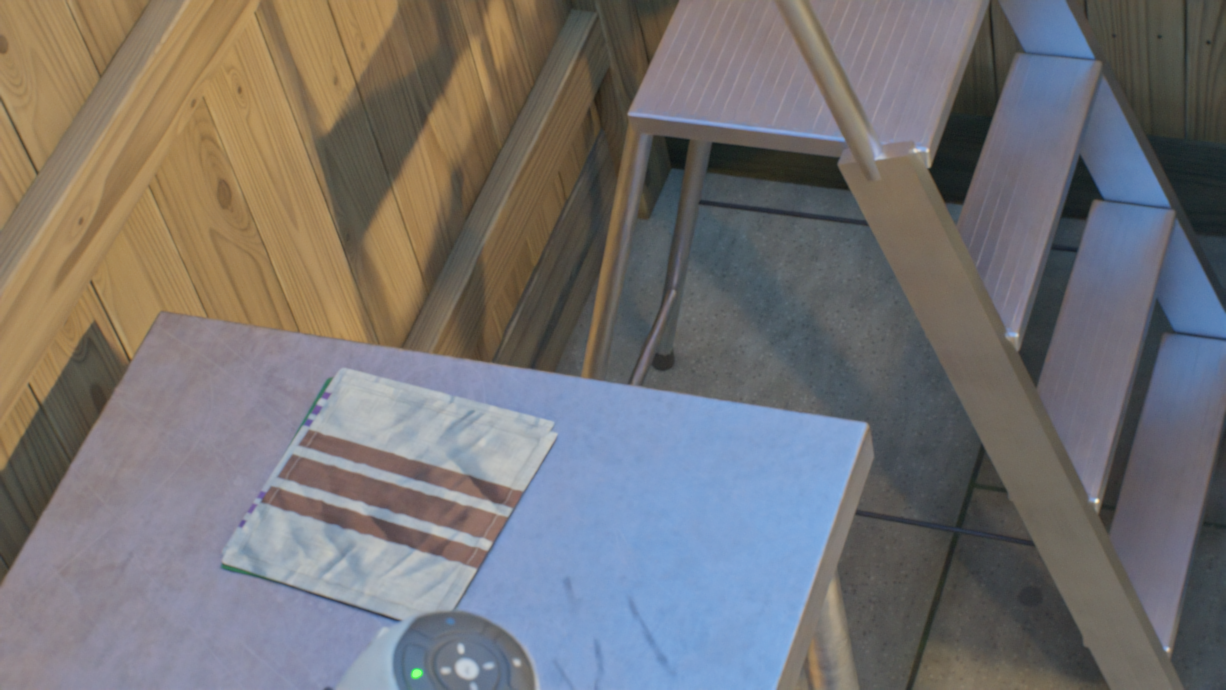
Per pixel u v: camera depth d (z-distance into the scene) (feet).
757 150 9.828
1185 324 8.220
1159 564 7.680
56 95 6.081
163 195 6.624
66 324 6.271
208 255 6.894
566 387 5.839
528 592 5.468
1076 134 7.162
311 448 5.835
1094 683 8.183
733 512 5.516
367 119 7.712
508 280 8.946
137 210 6.506
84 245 6.098
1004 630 8.376
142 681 5.488
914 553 8.644
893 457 8.933
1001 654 8.316
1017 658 8.296
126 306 6.522
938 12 6.649
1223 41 8.612
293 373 6.016
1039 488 7.040
